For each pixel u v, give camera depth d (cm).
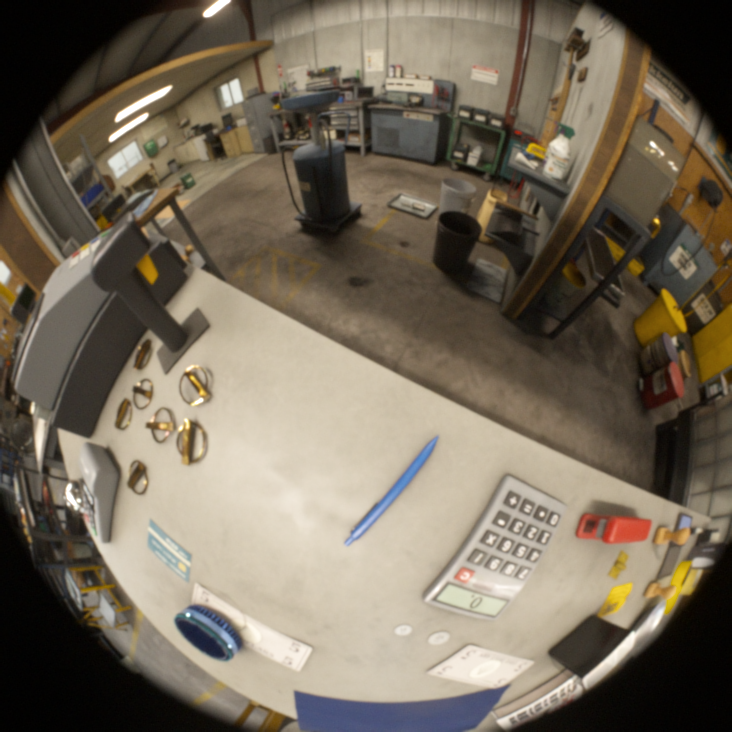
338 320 141.0
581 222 66.9
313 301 148.2
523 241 104.9
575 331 135.6
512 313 135.9
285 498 18.9
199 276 33.3
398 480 19.3
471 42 94.3
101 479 13.1
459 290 151.0
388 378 24.6
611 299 82.7
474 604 11.7
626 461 86.8
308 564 15.6
